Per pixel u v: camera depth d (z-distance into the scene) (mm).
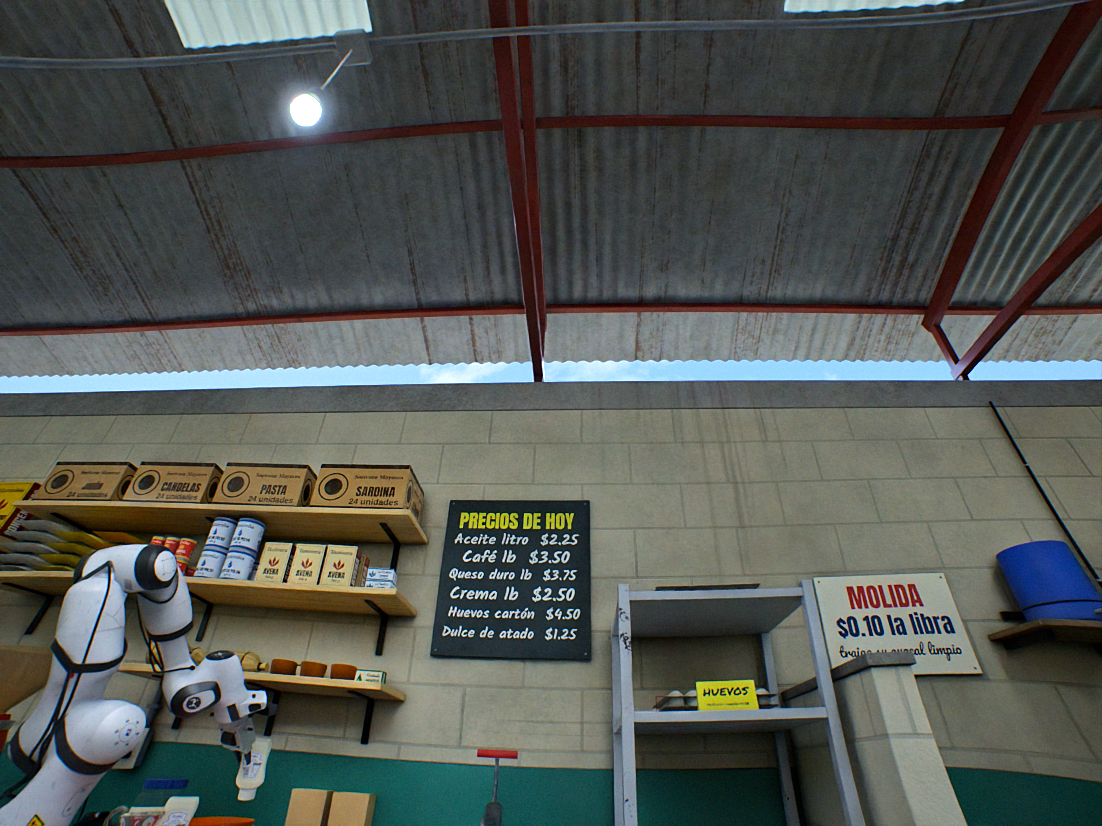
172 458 2412
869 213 2432
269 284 2829
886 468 2174
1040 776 1525
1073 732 1584
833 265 2630
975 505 2046
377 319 2945
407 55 2111
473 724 1710
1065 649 1717
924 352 2914
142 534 2182
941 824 992
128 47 2116
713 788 1557
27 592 1992
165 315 2975
